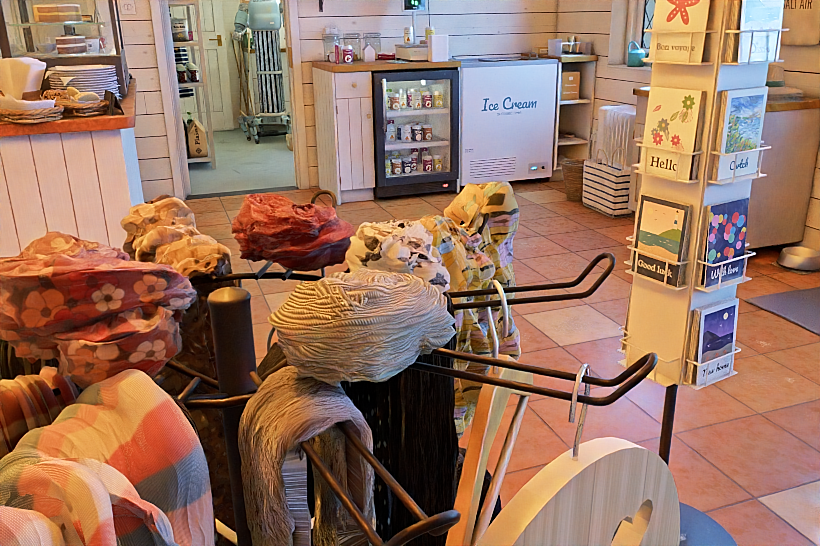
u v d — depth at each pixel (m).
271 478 0.378
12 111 2.279
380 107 4.782
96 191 2.501
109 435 0.344
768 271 3.561
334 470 0.406
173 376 0.658
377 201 5.031
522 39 5.653
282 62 7.832
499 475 0.637
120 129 2.486
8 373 0.486
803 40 3.494
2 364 0.484
